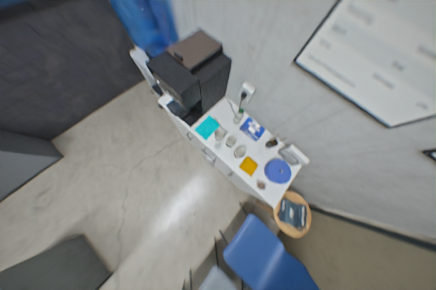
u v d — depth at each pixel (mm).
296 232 1019
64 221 1272
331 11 301
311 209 1192
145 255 1252
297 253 1011
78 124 1589
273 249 987
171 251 1282
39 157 1241
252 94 666
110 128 1614
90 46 1210
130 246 1262
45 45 1010
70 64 1189
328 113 491
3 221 1226
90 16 1086
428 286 503
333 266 778
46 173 1388
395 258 614
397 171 469
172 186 1473
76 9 1007
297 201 1096
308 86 470
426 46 250
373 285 610
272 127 797
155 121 1704
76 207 1319
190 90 514
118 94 1739
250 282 899
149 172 1495
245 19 453
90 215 1309
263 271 938
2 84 980
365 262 684
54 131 1457
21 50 944
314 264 865
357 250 743
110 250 1237
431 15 226
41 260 915
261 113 772
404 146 400
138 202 1388
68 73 1220
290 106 589
